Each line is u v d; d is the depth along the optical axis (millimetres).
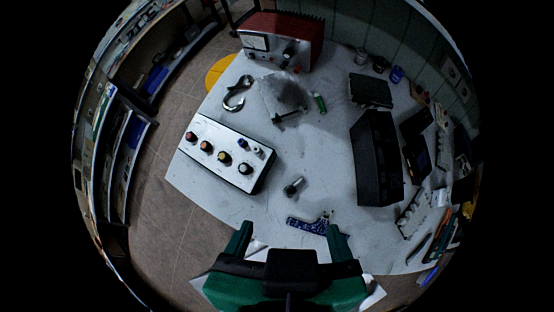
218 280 81
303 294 68
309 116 364
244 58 429
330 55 406
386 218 288
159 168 1243
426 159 265
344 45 415
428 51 209
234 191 338
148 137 1346
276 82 356
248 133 367
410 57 294
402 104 351
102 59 438
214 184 346
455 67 115
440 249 174
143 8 538
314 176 331
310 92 379
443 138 278
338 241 150
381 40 319
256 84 399
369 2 212
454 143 293
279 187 332
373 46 360
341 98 369
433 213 260
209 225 1087
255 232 313
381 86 333
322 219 302
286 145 353
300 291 67
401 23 206
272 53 369
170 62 1371
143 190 1207
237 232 165
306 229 300
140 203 1176
